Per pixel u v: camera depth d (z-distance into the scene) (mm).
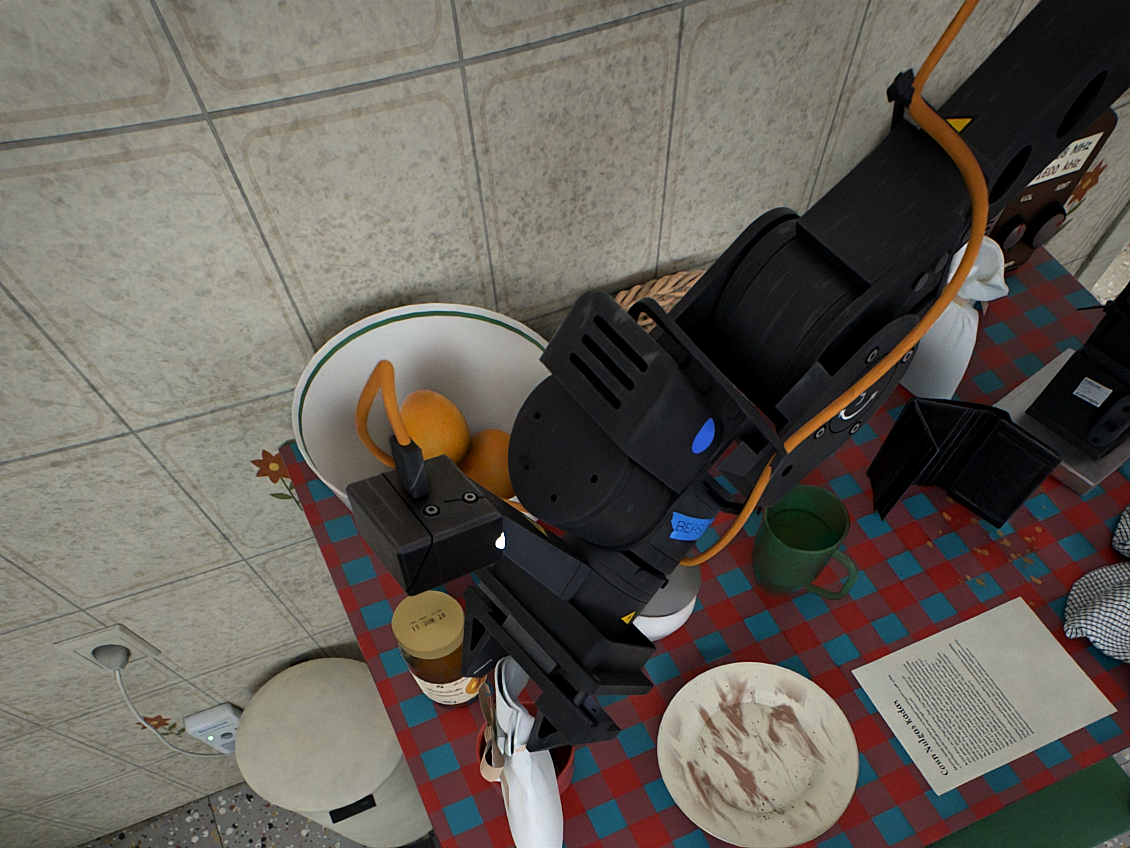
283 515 787
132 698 966
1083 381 659
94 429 618
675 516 282
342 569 643
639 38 545
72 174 476
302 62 474
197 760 1190
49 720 936
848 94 660
